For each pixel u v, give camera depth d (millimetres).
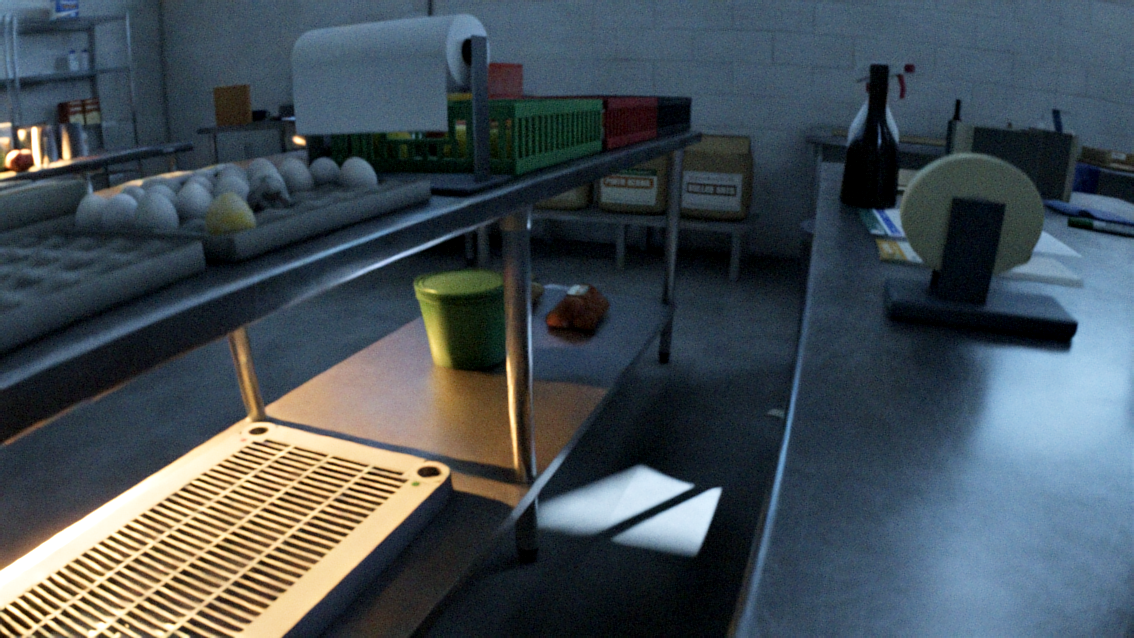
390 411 1505
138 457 1672
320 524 1008
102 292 396
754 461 1714
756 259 3680
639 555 1364
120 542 933
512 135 905
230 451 1207
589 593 1251
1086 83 2708
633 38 3434
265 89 4323
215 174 1103
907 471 290
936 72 2985
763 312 2833
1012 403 351
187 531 967
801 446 316
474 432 1419
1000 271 467
